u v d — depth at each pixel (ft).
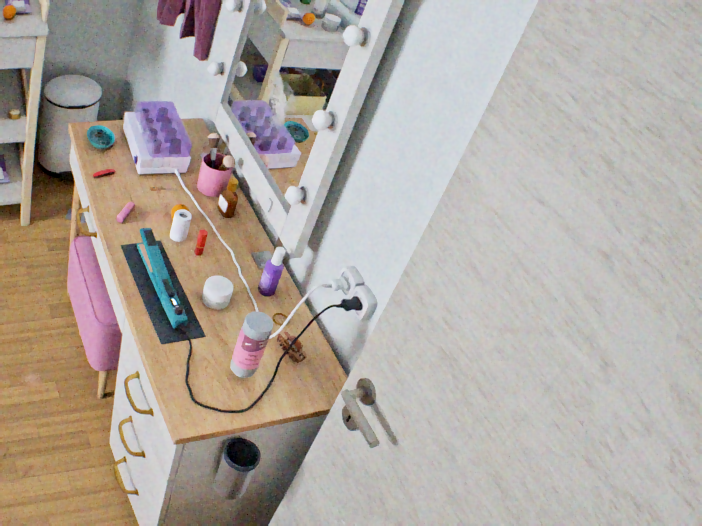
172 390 4.916
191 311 5.499
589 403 2.931
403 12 4.604
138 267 5.648
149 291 5.503
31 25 7.029
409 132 4.709
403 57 4.666
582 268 2.892
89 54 9.632
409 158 4.741
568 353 3.007
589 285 2.871
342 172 5.444
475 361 3.513
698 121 2.322
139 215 6.109
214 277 5.621
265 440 5.273
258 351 4.913
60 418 7.106
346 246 5.502
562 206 2.940
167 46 8.568
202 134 7.306
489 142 3.245
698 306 2.431
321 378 5.445
